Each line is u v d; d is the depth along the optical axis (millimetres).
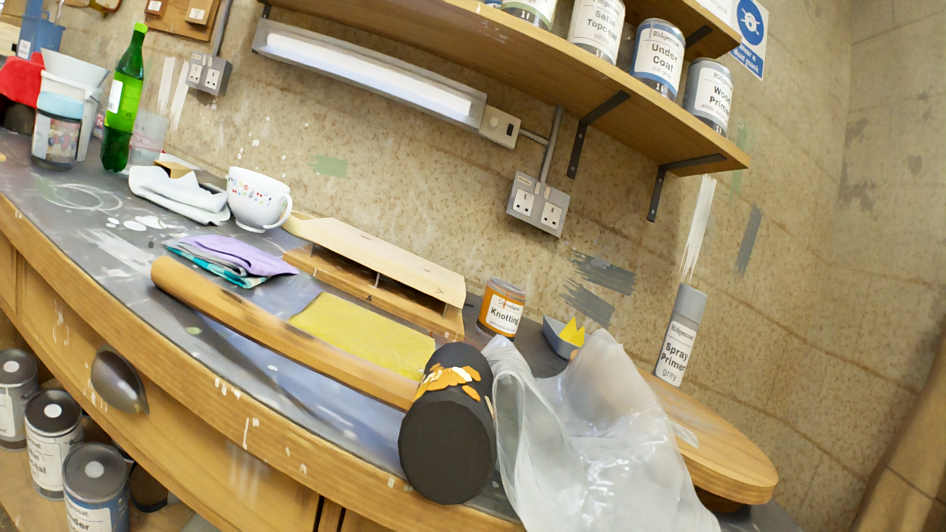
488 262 913
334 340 359
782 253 824
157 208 491
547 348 704
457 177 904
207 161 965
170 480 324
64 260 253
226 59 898
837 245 763
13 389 533
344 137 923
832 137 769
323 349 269
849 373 635
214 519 321
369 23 833
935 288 385
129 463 770
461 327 561
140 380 313
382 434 268
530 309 912
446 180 908
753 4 771
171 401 312
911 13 447
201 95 952
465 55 806
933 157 407
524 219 859
